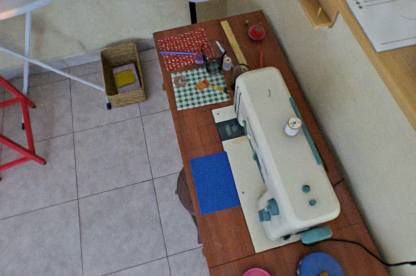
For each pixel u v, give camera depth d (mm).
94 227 1616
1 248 1576
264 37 1211
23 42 1816
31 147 1684
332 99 940
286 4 1092
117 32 1943
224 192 932
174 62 1158
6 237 1599
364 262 841
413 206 699
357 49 754
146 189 1705
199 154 990
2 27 1690
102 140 1843
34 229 1615
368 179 854
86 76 2059
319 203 638
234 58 1164
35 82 2041
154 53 2141
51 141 1844
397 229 781
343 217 895
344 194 926
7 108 1952
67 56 2006
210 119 1047
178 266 1527
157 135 1854
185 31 1229
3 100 1979
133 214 1644
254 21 1250
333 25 831
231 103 1075
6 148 1827
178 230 1605
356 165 898
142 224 1620
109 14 1802
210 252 856
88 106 1952
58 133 1868
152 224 1619
